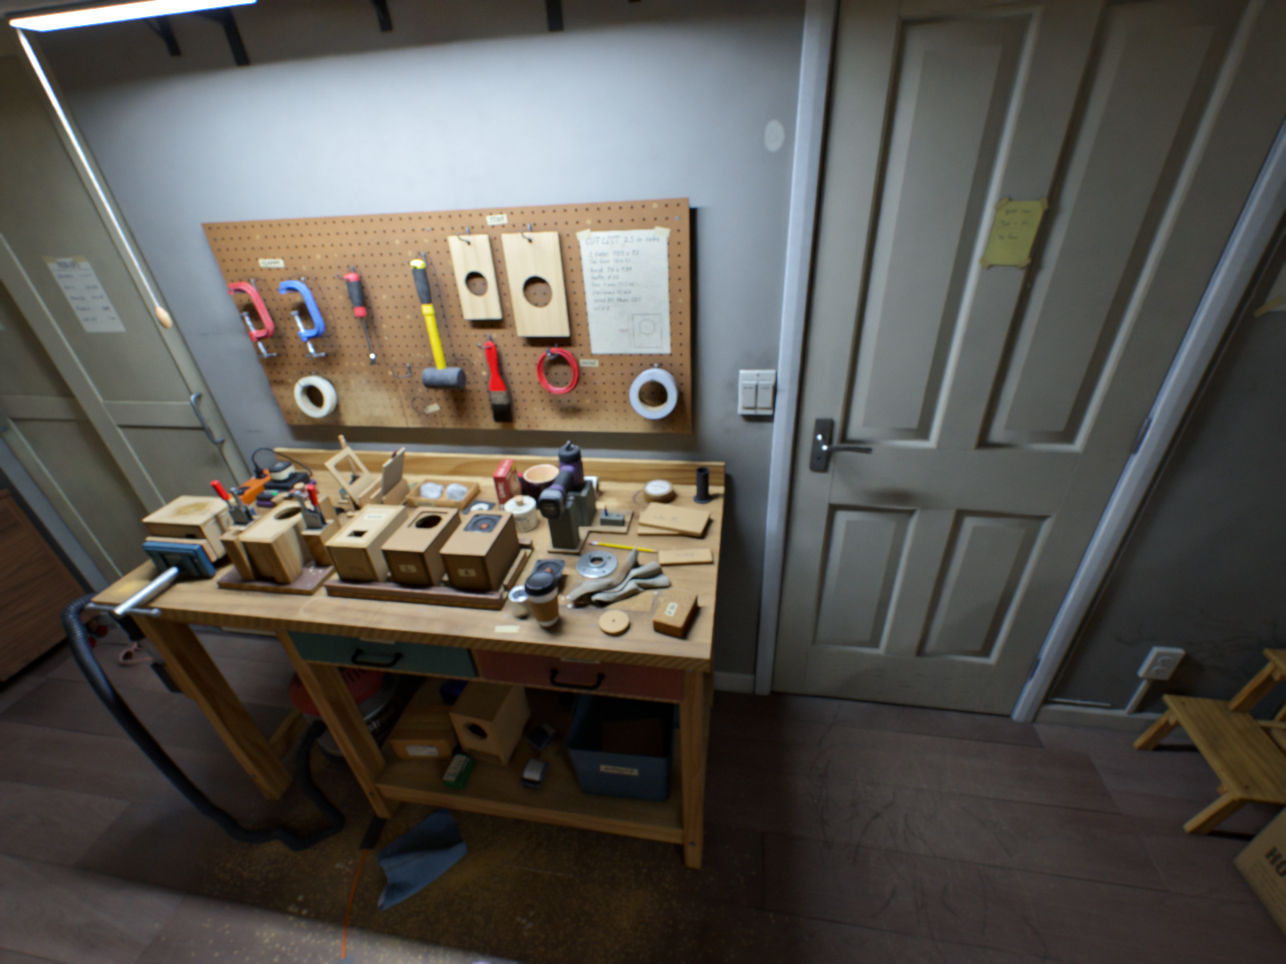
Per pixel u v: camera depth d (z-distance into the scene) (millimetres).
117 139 1335
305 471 1746
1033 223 1110
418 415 1574
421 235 1305
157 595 1258
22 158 1429
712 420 1454
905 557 1581
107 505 2148
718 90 1083
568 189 1222
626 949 1356
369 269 1371
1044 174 1067
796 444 1451
